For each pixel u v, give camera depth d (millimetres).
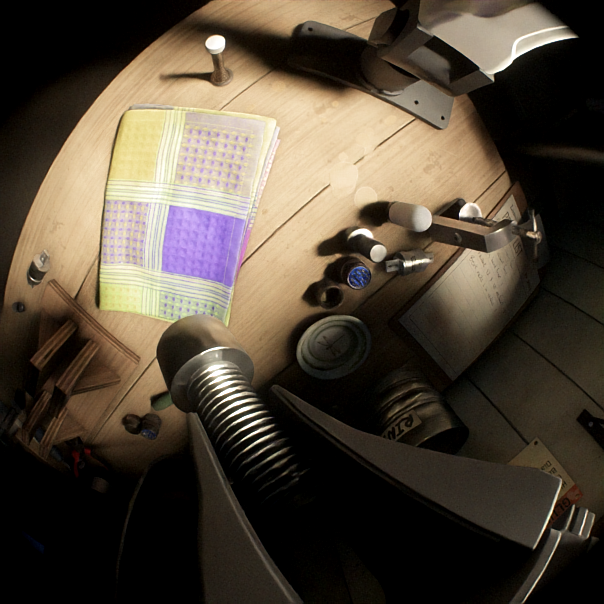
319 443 57
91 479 390
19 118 495
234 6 148
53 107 588
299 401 67
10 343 240
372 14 173
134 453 383
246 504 298
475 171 283
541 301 418
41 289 231
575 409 247
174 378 67
